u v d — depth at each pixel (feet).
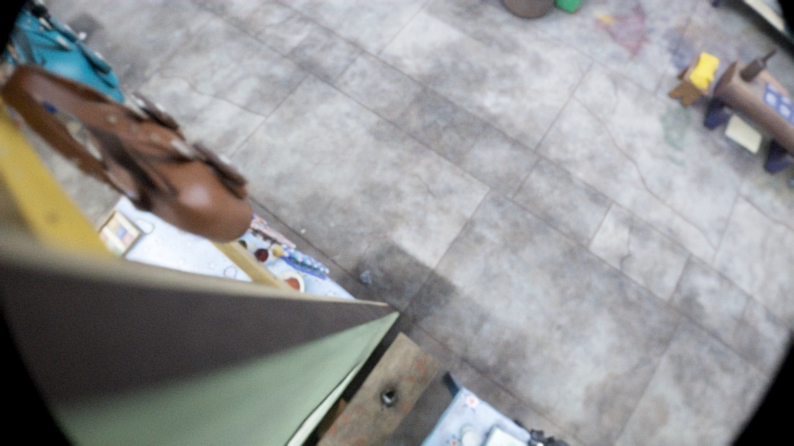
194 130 8.940
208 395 0.383
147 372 0.339
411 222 8.049
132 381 0.309
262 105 9.112
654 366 6.928
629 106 8.879
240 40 9.821
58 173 8.676
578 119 8.781
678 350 6.999
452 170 8.424
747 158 8.355
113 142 1.235
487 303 7.464
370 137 8.749
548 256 7.740
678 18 9.831
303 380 0.706
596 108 8.874
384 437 5.492
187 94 9.300
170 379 0.358
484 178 8.344
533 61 9.356
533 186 8.251
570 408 6.753
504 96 9.031
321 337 1.022
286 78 9.356
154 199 1.264
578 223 7.949
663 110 8.829
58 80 1.007
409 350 5.916
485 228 7.970
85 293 0.375
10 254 0.309
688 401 6.647
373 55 9.529
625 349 7.069
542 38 9.596
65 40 1.667
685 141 8.538
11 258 0.306
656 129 8.658
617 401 6.748
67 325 0.302
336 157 8.600
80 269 0.410
